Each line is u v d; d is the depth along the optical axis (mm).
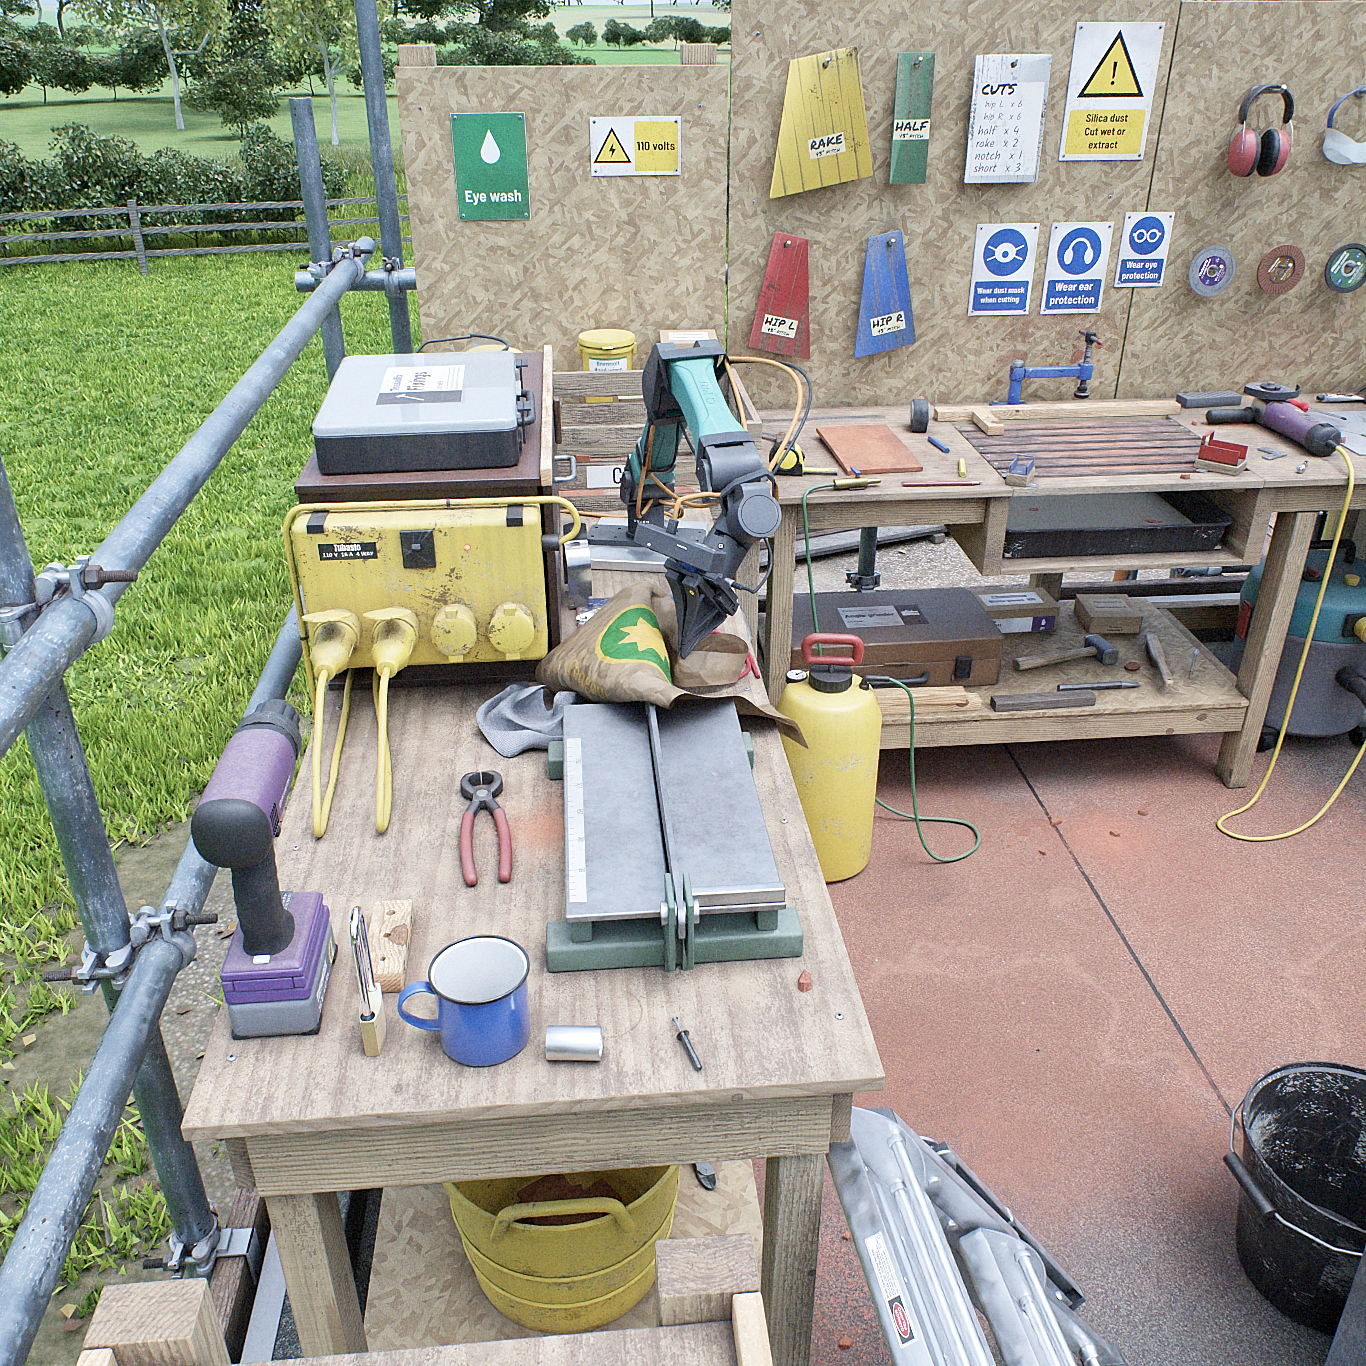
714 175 2771
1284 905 2607
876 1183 1298
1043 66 2701
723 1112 1119
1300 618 2960
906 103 2700
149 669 8777
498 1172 1129
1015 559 2677
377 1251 1635
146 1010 1318
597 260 2836
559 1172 1137
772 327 2905
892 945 2498
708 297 2899
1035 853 2770
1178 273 2974
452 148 2695
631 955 1187
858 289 2922
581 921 1152
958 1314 1133
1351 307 3055
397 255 3019
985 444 2792
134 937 1398
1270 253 2926
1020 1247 1451
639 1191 1712
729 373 1716
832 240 2863
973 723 2840
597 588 1979
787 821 1410
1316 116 2830
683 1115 1116
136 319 18504
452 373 1741
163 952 1393
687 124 2716
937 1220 1335
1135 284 2974
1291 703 2820
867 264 2859
